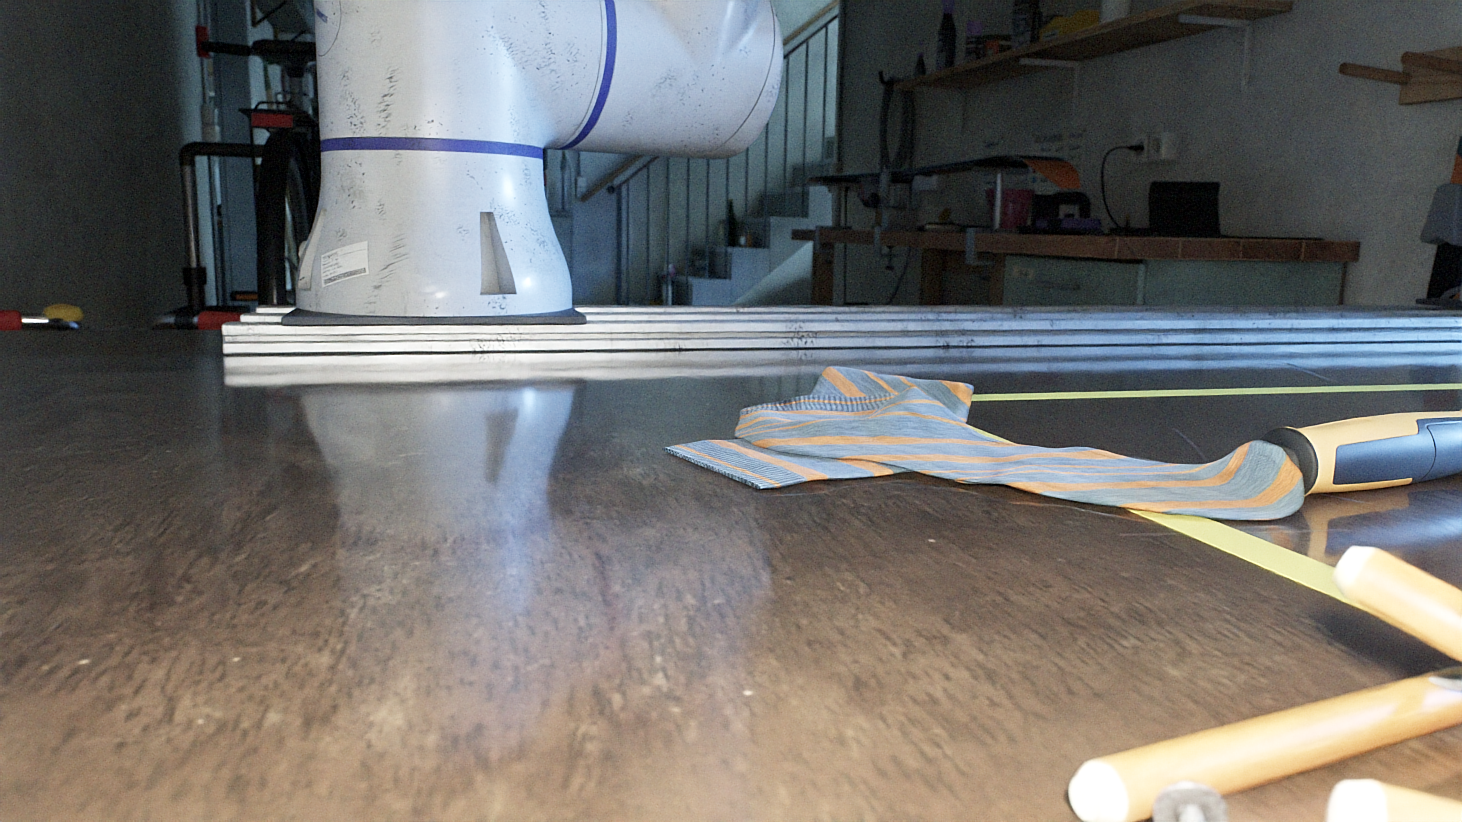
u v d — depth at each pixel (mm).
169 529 321
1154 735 201
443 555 301
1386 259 2133
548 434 475
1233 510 357
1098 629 254
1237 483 387
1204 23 2423
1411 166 2074
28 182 2049
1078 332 891
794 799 176
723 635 246
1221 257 2109
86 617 250
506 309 760
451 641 240
